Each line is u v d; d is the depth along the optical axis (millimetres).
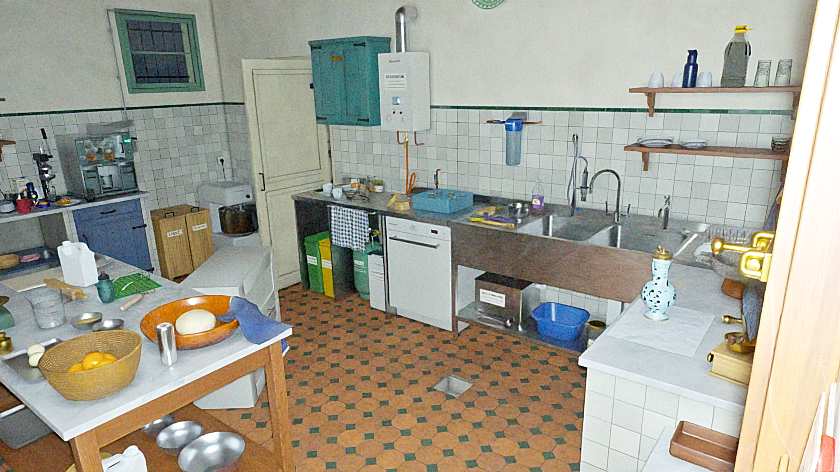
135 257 4862
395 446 2812
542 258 3296
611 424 1878
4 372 1932
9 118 4456
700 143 2998
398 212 3930
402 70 4077
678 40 3116
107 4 4893
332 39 4324
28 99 4539
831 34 332
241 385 3131
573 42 3480
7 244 4574
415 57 4036
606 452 1918
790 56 2822
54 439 2615
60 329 2261
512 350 3766
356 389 3336
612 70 3377
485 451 2759
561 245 3190
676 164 3282
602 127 3497
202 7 5590
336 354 3766
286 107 4653
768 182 3016
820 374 380
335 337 4015
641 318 2143
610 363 1818
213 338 2052
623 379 1809
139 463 2156
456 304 3842
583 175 3478
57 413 1683
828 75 338
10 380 1878
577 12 3420
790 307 381
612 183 3547
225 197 5508
